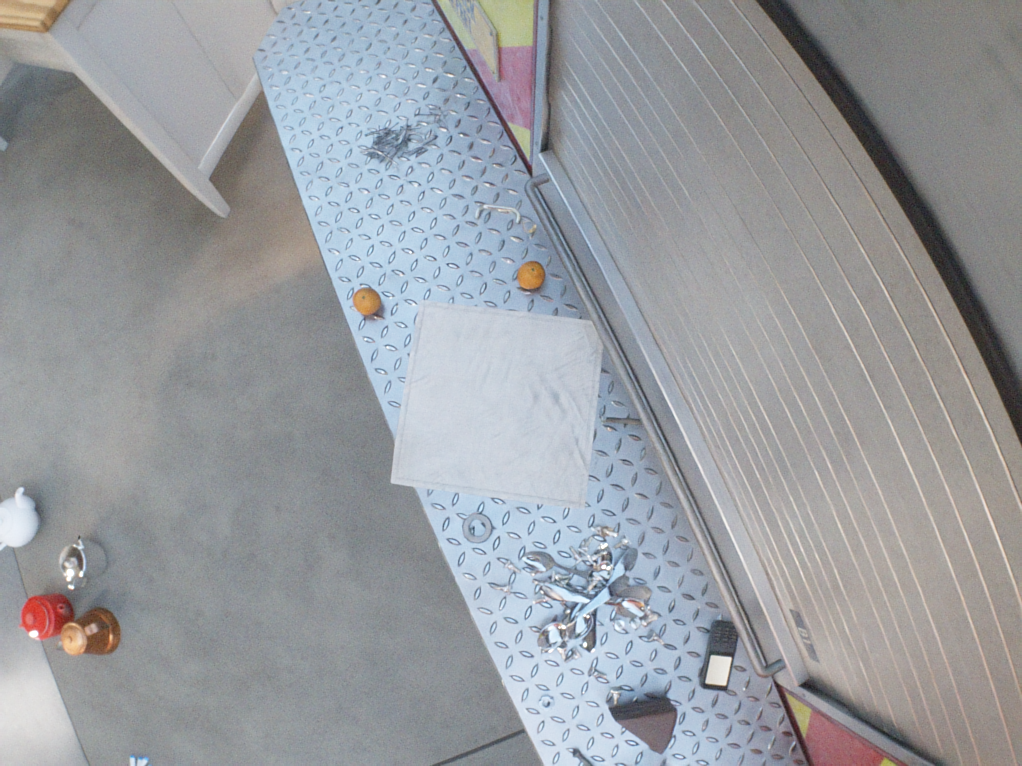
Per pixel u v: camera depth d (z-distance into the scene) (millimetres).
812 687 849
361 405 1599
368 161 1119
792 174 409
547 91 866
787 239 455
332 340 1631
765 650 945
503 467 1015
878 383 416
